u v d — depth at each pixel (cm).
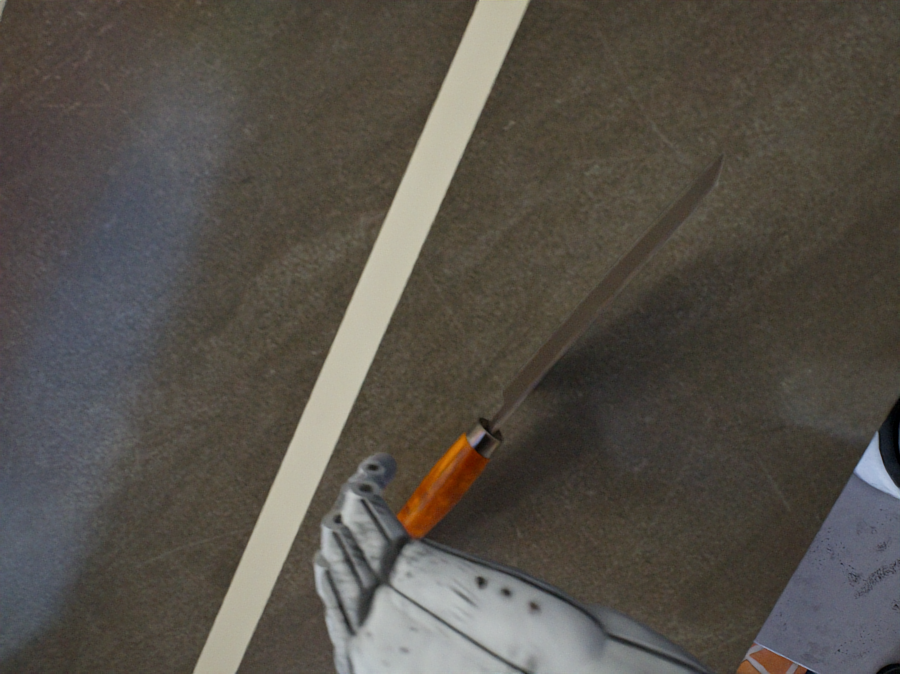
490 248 22.4
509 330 22.8
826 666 40.5
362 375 23.2
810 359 22.7
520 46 21.4
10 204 22.5
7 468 24.1
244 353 23.2
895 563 39.4
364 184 22.2
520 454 23.5
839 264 22.2
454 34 21.3
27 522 24.4
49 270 22.9
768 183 21.9
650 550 24.0
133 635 25.0
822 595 39.8
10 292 23.0
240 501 24.0
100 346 23.3
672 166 21.8
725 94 21.4
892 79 21.3
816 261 22.2
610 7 21.1
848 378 22.8
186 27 21.5
